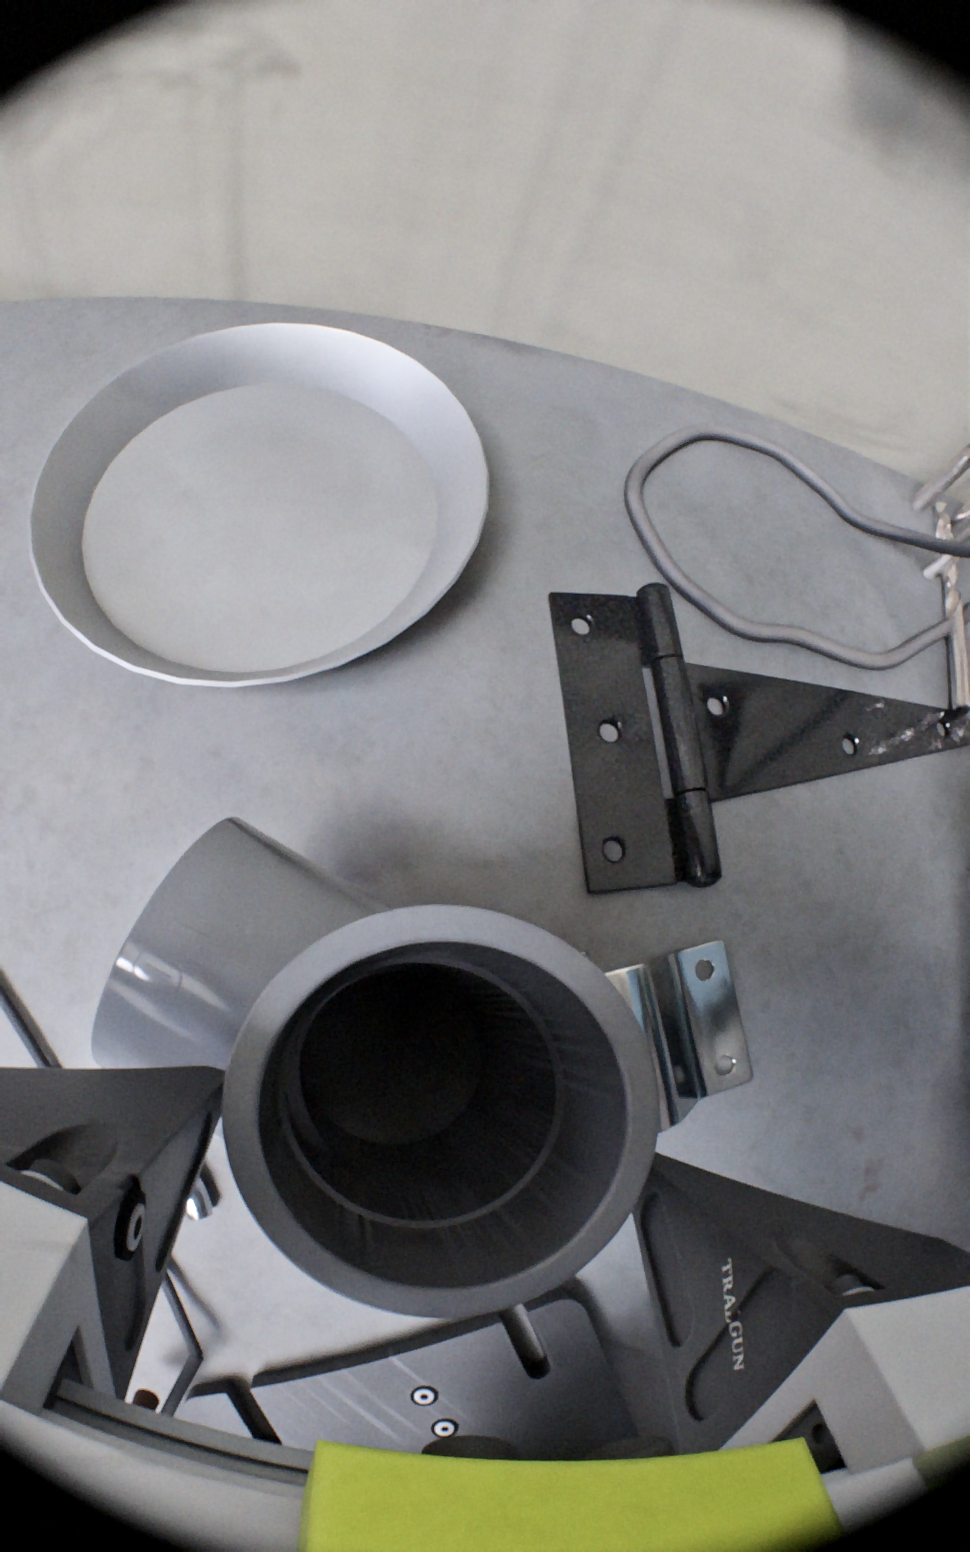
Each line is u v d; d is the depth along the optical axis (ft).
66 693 0.686
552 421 0.920
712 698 0.838
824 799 0.832
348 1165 0.462
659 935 0.742
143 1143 0.220
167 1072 0.315
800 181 0.667
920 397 0.973
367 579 0.748
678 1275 0.280
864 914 0.800
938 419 1.005
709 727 0.815
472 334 0.949
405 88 0.610
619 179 0.726
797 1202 0.299
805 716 0.850
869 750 0.858
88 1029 0.598
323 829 0.705
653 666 0.807
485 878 0.723
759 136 0.617
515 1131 0.465
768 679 0.853
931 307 0.798
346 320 0.914
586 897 0.738
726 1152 0.685
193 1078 0.320
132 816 0.667
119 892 0.644
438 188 0.767
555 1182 0.362
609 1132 0.333
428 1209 0.398
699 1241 0.272
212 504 0.740
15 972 0.595
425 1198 0.423
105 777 0.672
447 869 0.718
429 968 0.514
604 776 0.771
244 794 0.698
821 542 0.961
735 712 0.829
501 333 1.023
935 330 0.835
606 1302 0.613
